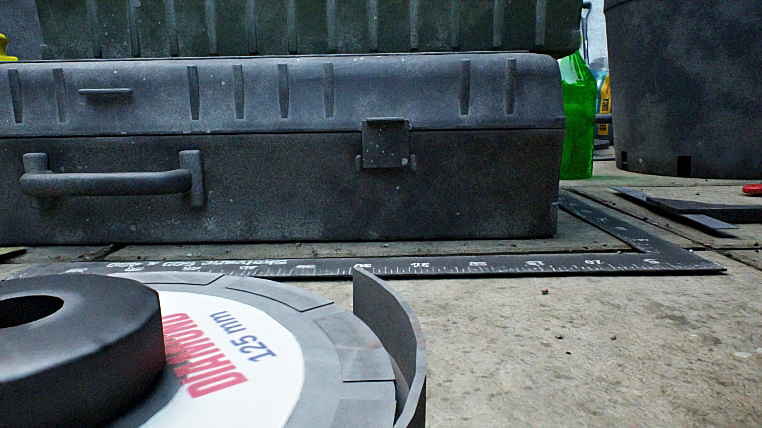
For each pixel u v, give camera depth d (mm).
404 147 519
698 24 915
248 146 534
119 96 529
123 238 559
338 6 574
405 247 535
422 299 390
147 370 85
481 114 525
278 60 530
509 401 250
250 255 521
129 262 483
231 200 548
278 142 532
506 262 461
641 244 513
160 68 528
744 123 927
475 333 326
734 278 424
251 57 541
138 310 88
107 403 78
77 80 529
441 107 525
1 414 68
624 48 1046
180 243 572
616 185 924
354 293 126
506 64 517
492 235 553
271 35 585
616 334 319
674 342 307
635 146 1066
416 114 526
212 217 552
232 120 530
